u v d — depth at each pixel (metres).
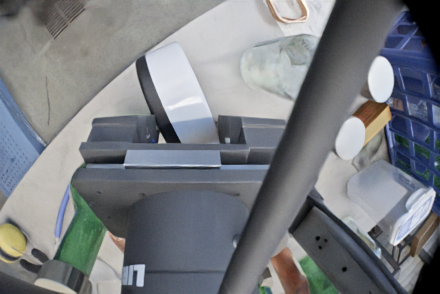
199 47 0.326
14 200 0.388
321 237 0.245
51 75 1.021
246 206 0.101
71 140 0.358
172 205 0.083
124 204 0.097
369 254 0.167
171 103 0.164
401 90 0.289
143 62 0.173
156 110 0.165
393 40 0.292
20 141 0.963
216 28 0.317
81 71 1.045
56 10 0.884
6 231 0.363
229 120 0.143
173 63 0.164
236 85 0.356
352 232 0.196
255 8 0.308
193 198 0.085
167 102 0.164
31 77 1.000
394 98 0.354
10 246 0.354
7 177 1.027
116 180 0.082
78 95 1.092
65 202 0.388
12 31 0.852
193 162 0.089
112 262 0.478
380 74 0.113
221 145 0.096
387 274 0.139
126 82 0.334
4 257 0.360
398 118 0.390
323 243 0.239
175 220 0.079
